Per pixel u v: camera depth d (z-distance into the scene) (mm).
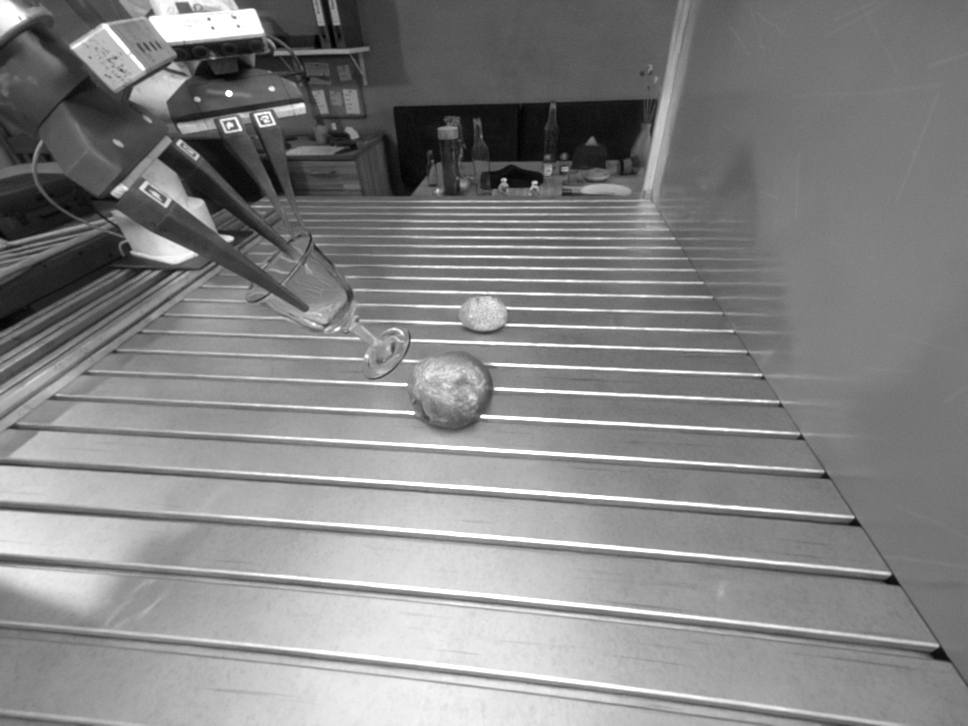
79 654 319
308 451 462
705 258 727
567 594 337
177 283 732
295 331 653
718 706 288
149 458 463
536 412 497
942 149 317
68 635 340
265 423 499
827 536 368
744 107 617
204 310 713
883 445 355
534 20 2408
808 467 424
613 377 541
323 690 294
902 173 349
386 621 326
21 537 396
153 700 295
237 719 284
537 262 815
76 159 260
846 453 395
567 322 646
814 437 438
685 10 873
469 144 2708
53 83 264
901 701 281
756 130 580
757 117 579
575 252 845
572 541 371
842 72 423
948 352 305
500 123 2627
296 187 2545
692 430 472
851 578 352
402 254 867
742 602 329
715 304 671
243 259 334
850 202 403
